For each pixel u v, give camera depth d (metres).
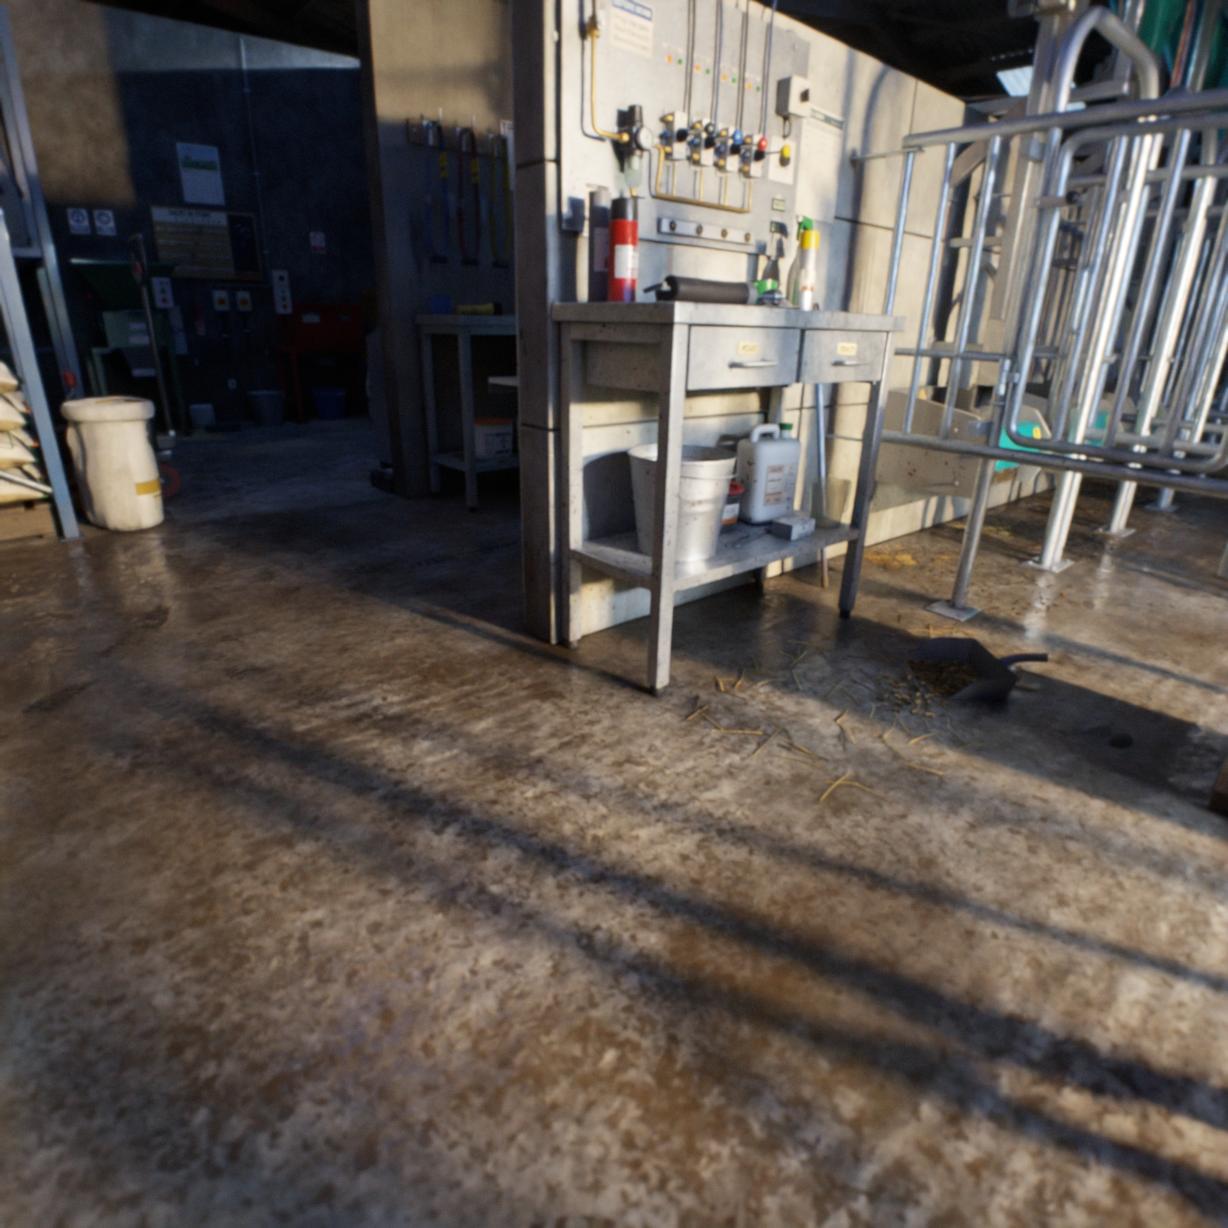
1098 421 3.124
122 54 4.974
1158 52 2.728
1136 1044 0.905
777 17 1.858
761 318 1.559
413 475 3.594
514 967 1.011
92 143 5.030
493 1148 0.780
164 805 1.320
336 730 1.583
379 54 2.901
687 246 1.898
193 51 5.236
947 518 3.451
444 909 1.108
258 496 3.625
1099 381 2.604
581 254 1.697
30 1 4.565
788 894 1.155
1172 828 1.320
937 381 2.984
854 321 1.782
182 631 2.056
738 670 1.909
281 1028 0.908
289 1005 0.940
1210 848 1.267
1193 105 1.564
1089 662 2.003
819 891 1.162
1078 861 1.235
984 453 2.118
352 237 6.404
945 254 2.733
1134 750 1.574
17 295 2.532
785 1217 0.721
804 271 1.945
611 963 1.022
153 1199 0.714
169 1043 0.880
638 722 1.649
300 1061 0.867
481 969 1.006
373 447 5.064
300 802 1.344
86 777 1.391
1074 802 1.394
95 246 5.235
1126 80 2.303
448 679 1.823
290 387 6.462
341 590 2.396
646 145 1.595
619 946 1.051
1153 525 3.528
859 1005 0.963
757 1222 0.717
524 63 1.548
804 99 1.892
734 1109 0.828
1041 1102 0.835
